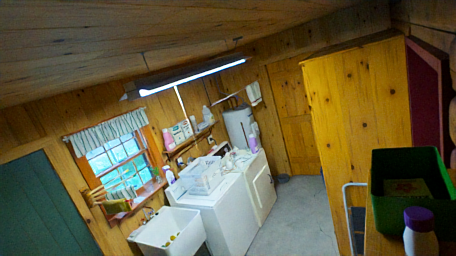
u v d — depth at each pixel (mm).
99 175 2330
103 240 2258
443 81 626
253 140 3349
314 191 3654
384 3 2703
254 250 2913
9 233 1719
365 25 2869
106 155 2466
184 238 2300
